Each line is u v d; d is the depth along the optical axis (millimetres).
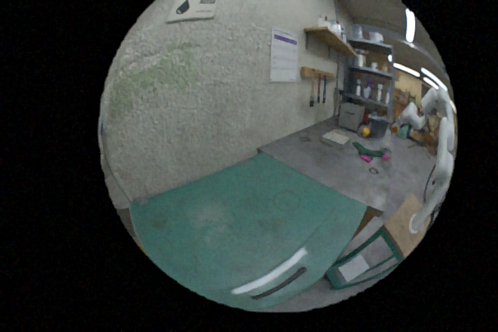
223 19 365
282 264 189
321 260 189
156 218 202
